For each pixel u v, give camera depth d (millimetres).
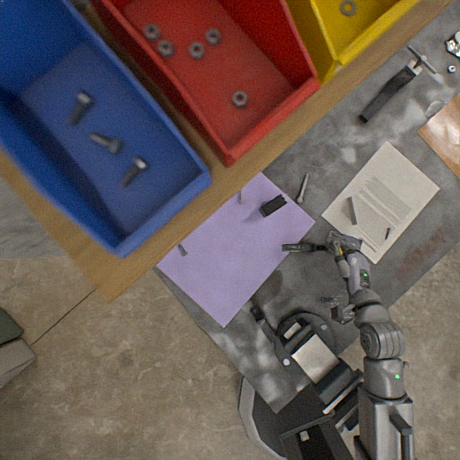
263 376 811
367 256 834
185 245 823
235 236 827
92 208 269
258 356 814
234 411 1677
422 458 1683
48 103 280
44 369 1670
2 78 256
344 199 842
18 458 1641
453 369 1713
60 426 1655
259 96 284
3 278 1692
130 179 272
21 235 541
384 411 534
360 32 289
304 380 813
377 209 842
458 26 877
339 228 837
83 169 277
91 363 1676
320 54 257
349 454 1177
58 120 279
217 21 287
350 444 1679
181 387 1678
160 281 1708
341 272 651
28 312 1685
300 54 241
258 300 821
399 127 856
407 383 1704
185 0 288
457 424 1697
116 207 275
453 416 1699
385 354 542
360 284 627
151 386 1676
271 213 765
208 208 281
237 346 814
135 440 1658
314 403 1442
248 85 284
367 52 292
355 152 850
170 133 248
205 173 242
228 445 1666
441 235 842
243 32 287
